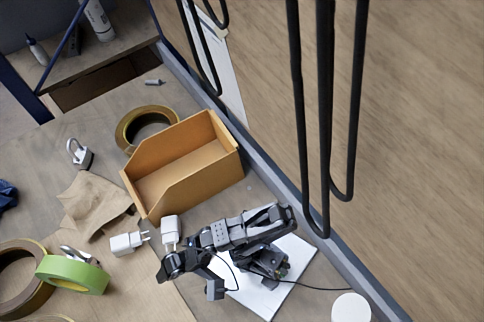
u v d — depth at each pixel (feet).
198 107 4.094
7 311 2.864
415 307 2.499
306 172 1.859
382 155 1.809
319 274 3.218
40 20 4.211
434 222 1.759
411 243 2.057
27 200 3.533
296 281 3.164
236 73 2.849
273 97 2.517
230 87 3.126
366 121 1.761
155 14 3.858
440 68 1.234
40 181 3.633
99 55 4.236
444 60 1.203
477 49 1.086
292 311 3.069
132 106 4.092
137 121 3.863
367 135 1.821
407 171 1.711
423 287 2.235
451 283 1.940
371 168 1.965
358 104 1.449
